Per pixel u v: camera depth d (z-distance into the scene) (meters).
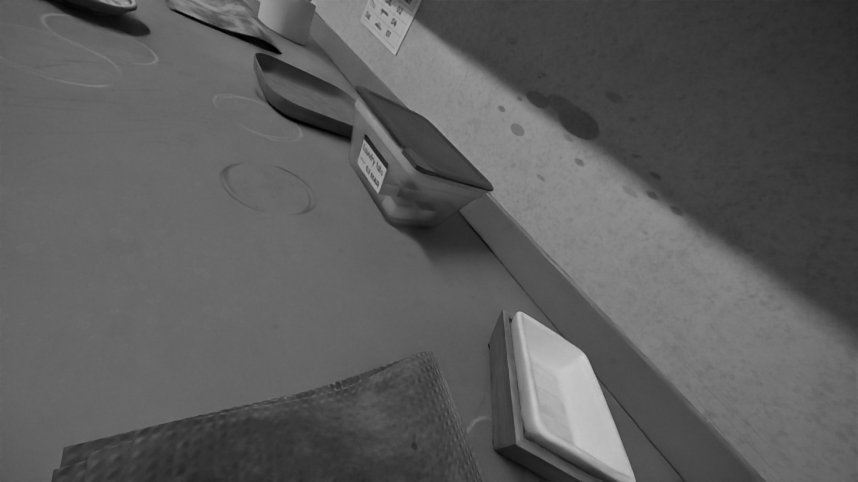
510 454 0.195
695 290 0.317
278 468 0.131
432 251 0.361
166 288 0.166
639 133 0.351
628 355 0.336
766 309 0.282
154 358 0.141
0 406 0.107
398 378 0.166
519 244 0.428
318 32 0.865
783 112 0.275
